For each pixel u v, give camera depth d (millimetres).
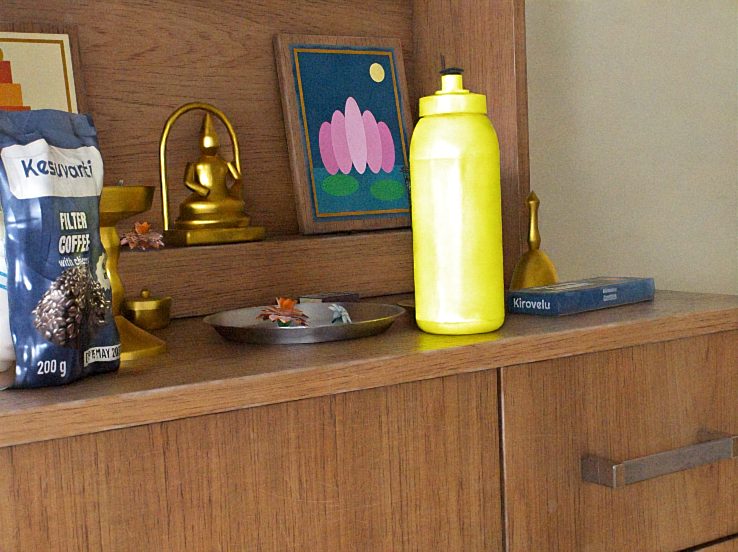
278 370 767
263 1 1261
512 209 1244
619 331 941
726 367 1041
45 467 692
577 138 1554
